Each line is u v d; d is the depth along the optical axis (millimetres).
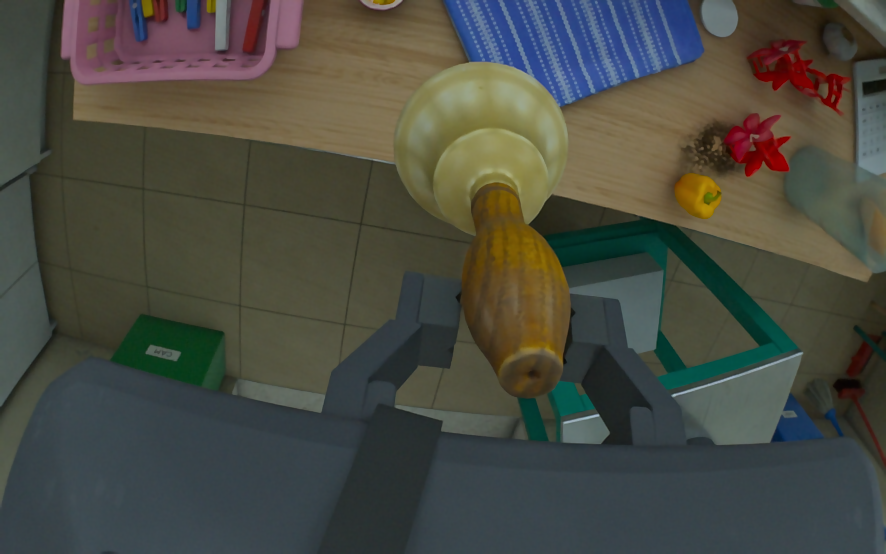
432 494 77
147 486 69
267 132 457
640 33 429
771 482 80
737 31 438
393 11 416
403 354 112
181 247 1345
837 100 414
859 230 576
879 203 557
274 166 1269
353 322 1511
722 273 958
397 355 109
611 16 422
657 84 465
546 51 434
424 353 122
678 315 1617
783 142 449
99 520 61
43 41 908
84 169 1192
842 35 398
